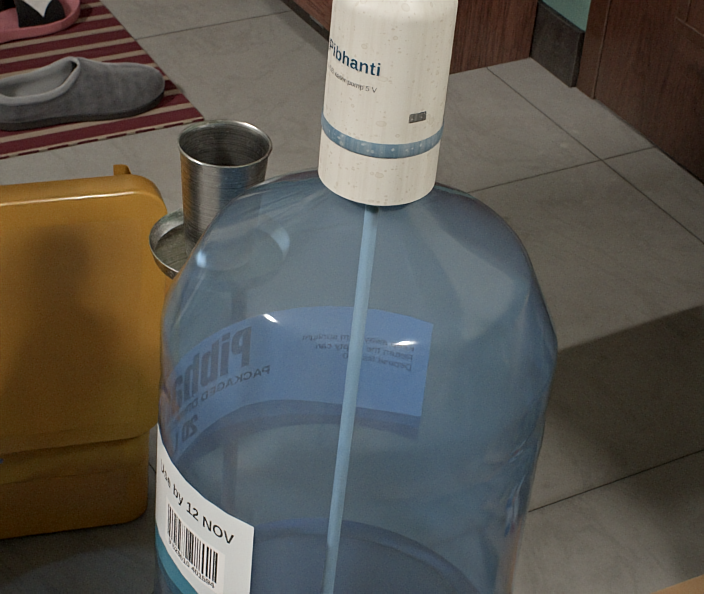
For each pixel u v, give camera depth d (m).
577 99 2.851
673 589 1.736
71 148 2.602
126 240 1.709
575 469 2.111
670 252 2.510
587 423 2.184
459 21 2.829
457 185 2.607
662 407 2.222
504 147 2.708
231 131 1.365
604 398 2.227
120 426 1.840
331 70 1.088
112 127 2.648
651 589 1.956
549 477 2.096
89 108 2.642
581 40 2.833
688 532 2.037
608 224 2.556
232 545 1.181
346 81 1.077
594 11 2.791
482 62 2.903
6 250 1.676
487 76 2.888
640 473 2.115
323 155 1.123
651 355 2.308
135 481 1.938
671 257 2.500
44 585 1.884
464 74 2.887
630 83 2.756
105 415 1.825
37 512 1.919
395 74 1.063
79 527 1.949
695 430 2.190
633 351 2.312
